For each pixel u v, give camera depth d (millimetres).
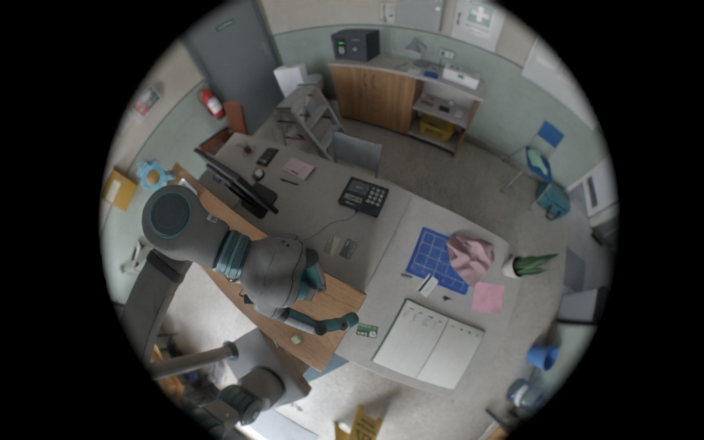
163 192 119
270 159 983
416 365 567
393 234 783
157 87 678
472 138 1798
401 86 1329
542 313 1104
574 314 806
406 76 1209
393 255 749
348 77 1464
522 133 1303
